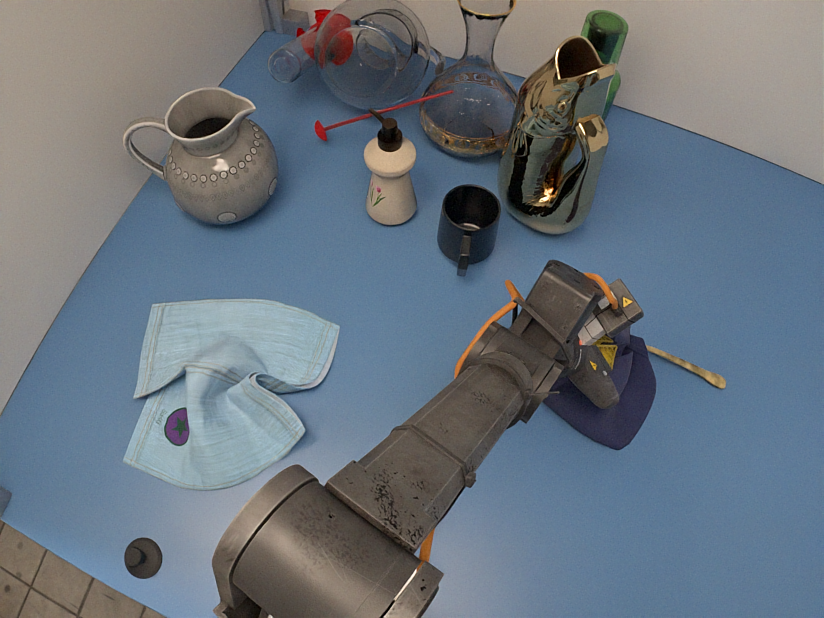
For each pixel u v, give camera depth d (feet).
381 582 0.703
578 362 1.883
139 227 2.657
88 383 2.291
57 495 2.068
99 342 2.379
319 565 0.702
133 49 2.320
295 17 3.238
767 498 2.169
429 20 3.078
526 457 2.234
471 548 2.071
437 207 2.758
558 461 2.230
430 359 2.407
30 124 1.910
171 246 2.612
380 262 2.609
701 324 2.528
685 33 2.580
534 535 2.098
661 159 2.975
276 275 2.560
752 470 2.224
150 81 2.527
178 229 2.657
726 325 2.531
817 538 2.087
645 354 2.346
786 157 2.952
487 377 1.341
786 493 2.178
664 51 2.720
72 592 3.928
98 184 2.437
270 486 0.753
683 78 2.814
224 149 2.309
